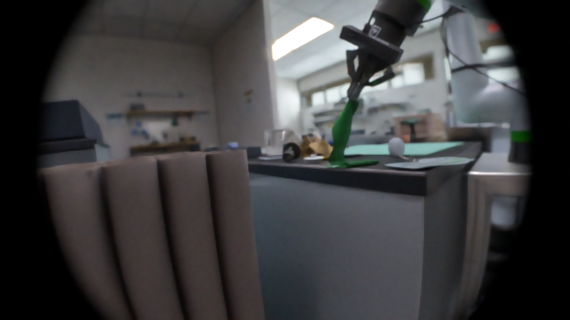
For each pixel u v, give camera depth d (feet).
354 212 1.491
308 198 1.848
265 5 9.236
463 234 1.923
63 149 1.322
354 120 19.629
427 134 6.859
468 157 1.822
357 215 1.474
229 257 0.870
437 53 13.680
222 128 13.967
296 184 1.955
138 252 0.638
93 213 0.580
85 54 9.778
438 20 12.177
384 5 1.272
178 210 0.745
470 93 2.033
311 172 1.731
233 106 12.392
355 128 19.633
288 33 13.422
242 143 11.982
